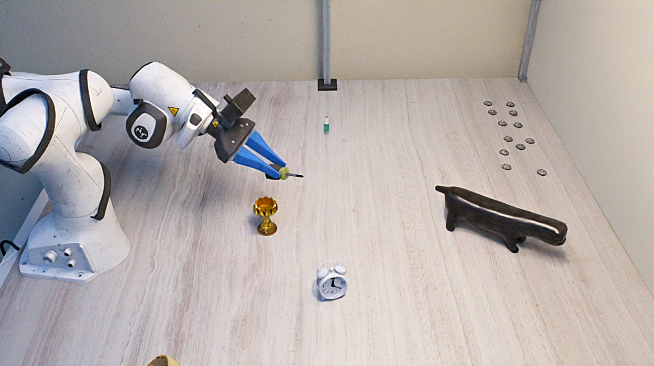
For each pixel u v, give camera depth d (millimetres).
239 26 1938
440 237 1378
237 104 1255
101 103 1178
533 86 1894
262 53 1992
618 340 1148
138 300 1236
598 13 1447
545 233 1269
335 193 1508
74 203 1202
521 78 1946
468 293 1244
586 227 1401
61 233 1247
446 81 1966
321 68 2023
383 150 1656
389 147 1667
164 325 1184
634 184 1295
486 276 1281
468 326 1177
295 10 1908
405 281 1272
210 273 1294
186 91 1299
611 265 1304
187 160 1626
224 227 1411
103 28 1940
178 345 1146
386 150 1656
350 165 1602
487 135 1711
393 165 1600
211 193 1512
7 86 1150
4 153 1050
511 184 1532
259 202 1376
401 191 1513
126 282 1276
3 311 1216
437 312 1205
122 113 1449
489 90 1917
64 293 1252
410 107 1837
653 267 1227
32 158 1059
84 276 1276
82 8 1902
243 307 1219
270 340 1154
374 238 1377
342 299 1234
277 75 2038
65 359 1123
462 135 1712
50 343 1152
